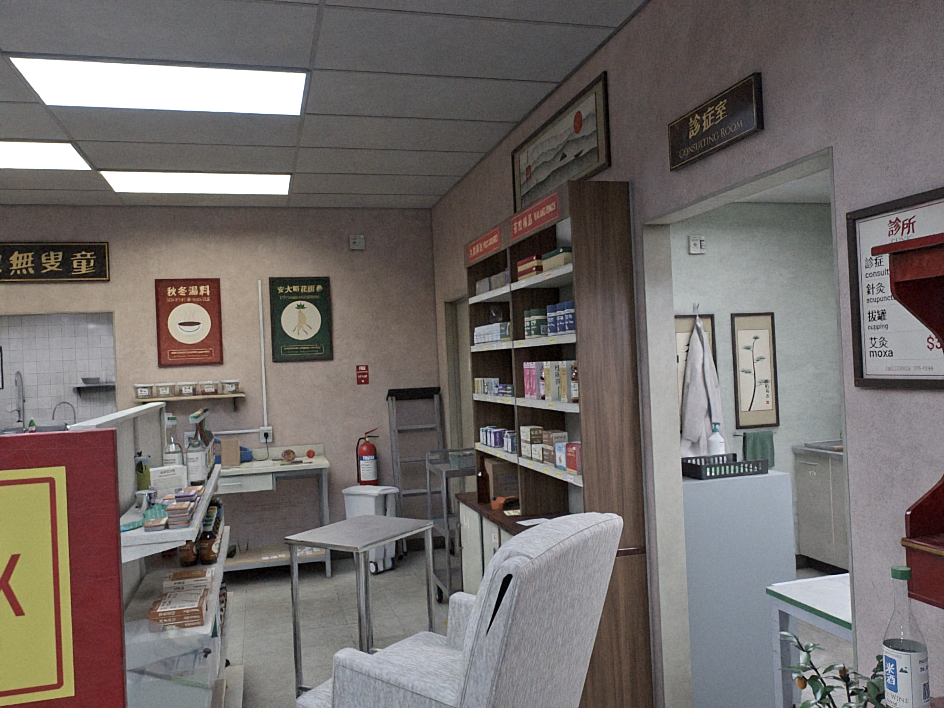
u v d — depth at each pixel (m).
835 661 3.803
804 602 2.587
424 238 6.532
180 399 5.808
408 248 6.494
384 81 3.580
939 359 1.713
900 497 1.842
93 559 0.675
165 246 5.990
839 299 2.008
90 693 0.673
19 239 5.724
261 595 5.364
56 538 0.668
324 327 6.291
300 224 6.264
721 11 2.453
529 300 3.785
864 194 1.912
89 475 0.676
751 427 5.335
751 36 2.313
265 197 5.857
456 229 5.774
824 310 5.531
